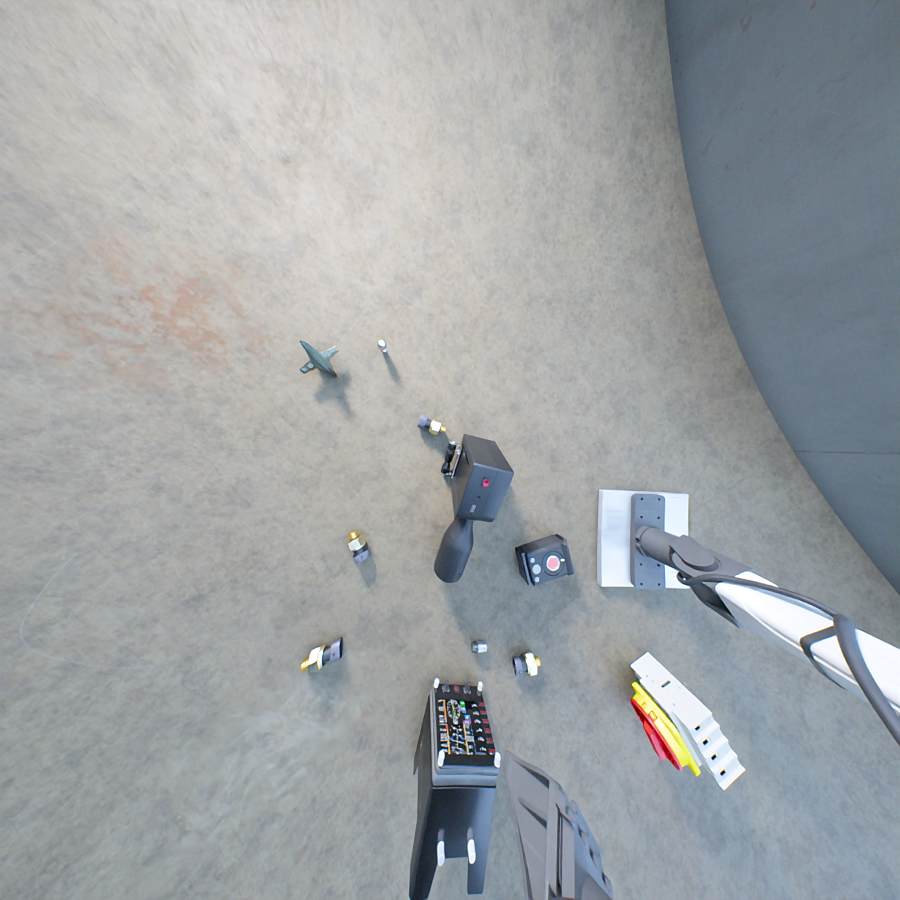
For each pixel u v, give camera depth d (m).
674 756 0.485
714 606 0.426
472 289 0.473
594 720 0.547
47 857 0.391
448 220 0.461
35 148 0.369
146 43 0.388
